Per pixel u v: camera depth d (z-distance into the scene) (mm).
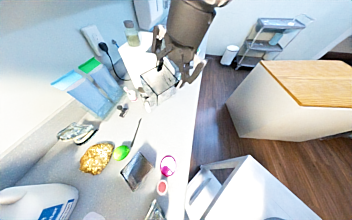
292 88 858
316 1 1673
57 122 438
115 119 524
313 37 1980
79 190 363
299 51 2176
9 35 309
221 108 1673
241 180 398
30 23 338
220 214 344
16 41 321
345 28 1819
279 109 904
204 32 163
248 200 367
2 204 248
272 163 1219
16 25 316
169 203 343
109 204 342
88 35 470
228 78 2162
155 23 900
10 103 335
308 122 940
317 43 2031
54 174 390
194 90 668
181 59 201
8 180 358
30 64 353
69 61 445
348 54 2432
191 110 567
